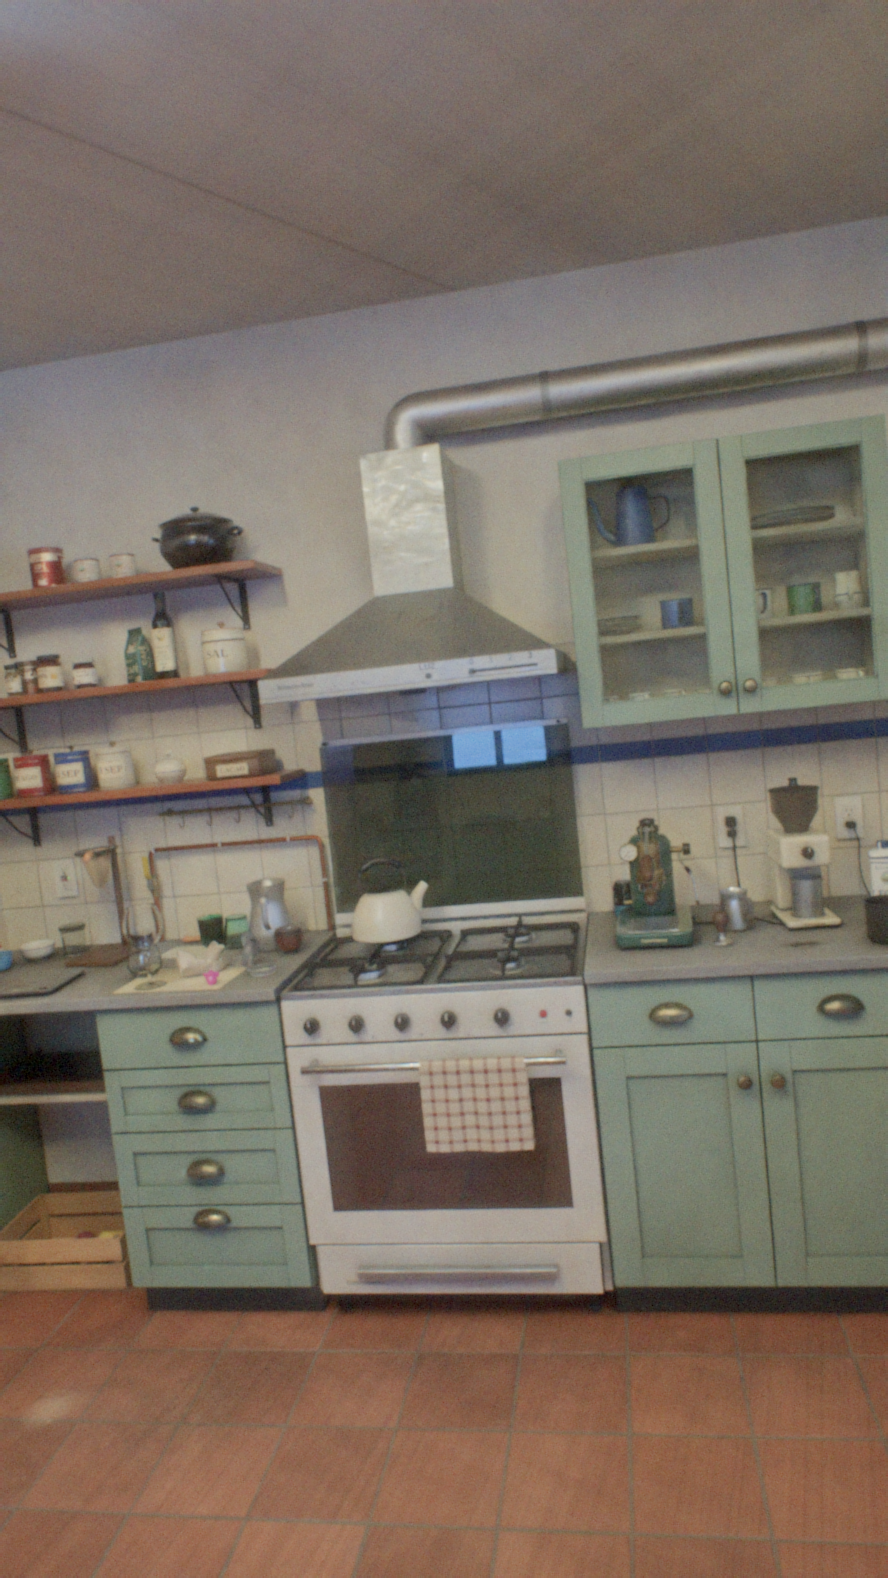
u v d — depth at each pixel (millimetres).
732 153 2240
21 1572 1930
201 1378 2442
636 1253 2432
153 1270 2653
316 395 2946
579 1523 1909
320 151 2056
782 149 2246
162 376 3016
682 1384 2248
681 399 2782
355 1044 2515
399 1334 2530
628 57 1851
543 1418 2190
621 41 1801
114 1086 2616
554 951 2538
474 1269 2479
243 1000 2510
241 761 2871
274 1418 2278
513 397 2692
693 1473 1999
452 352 2870
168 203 2199
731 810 2859
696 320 2755
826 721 2806
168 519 2854
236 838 3128
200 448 3019
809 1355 2301
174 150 1997
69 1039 3279
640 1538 1860
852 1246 2353
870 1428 2065
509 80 1883
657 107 2025
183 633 3088
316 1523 1974
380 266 2634
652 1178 2414
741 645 2506
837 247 2679
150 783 3075
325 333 2923
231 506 3022
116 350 3028
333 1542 1925
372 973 2584
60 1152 3343
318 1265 2618
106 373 3043
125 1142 2627
